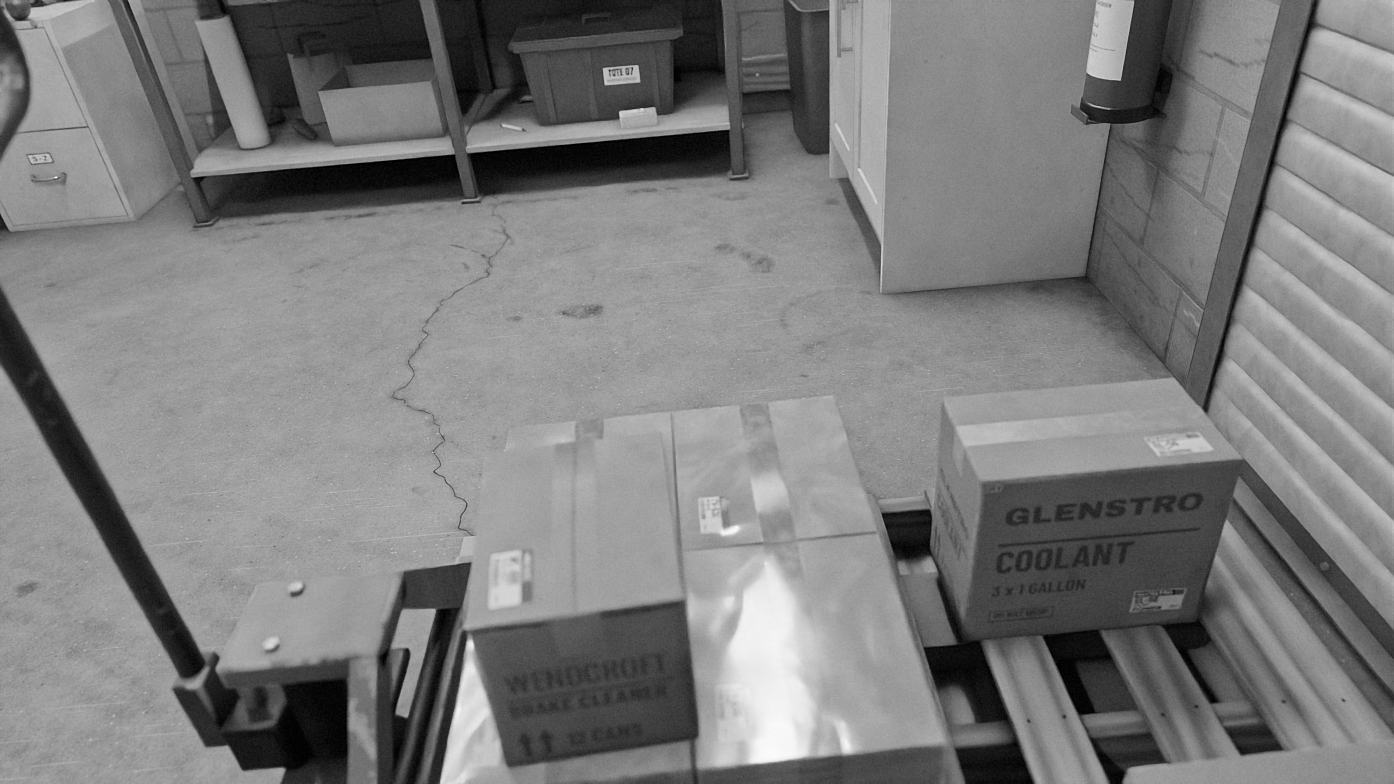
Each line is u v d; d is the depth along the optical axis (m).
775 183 3.338
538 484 1.076
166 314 2.841
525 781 1.004
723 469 1.419
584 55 3.285
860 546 1.259
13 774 1.505
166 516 2.024
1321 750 1.011
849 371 2.287
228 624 1.741
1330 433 1.545
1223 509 1.295
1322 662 1.342
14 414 2.425
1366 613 1.505
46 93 3.253
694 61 3.888
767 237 2.966
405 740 1.200
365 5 3.720
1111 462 1.262
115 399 2.448
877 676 1.080
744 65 3.869
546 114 3.415
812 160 3.499
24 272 3.191
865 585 1.199
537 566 0.964
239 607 1.776
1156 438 1.296
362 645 1.082
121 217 3.506
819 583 1.208
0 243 3.430
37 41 3.161
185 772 1.481
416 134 3.413
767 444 1.461
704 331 2.504
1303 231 1.578
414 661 1.631
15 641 1.749
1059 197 2.462
